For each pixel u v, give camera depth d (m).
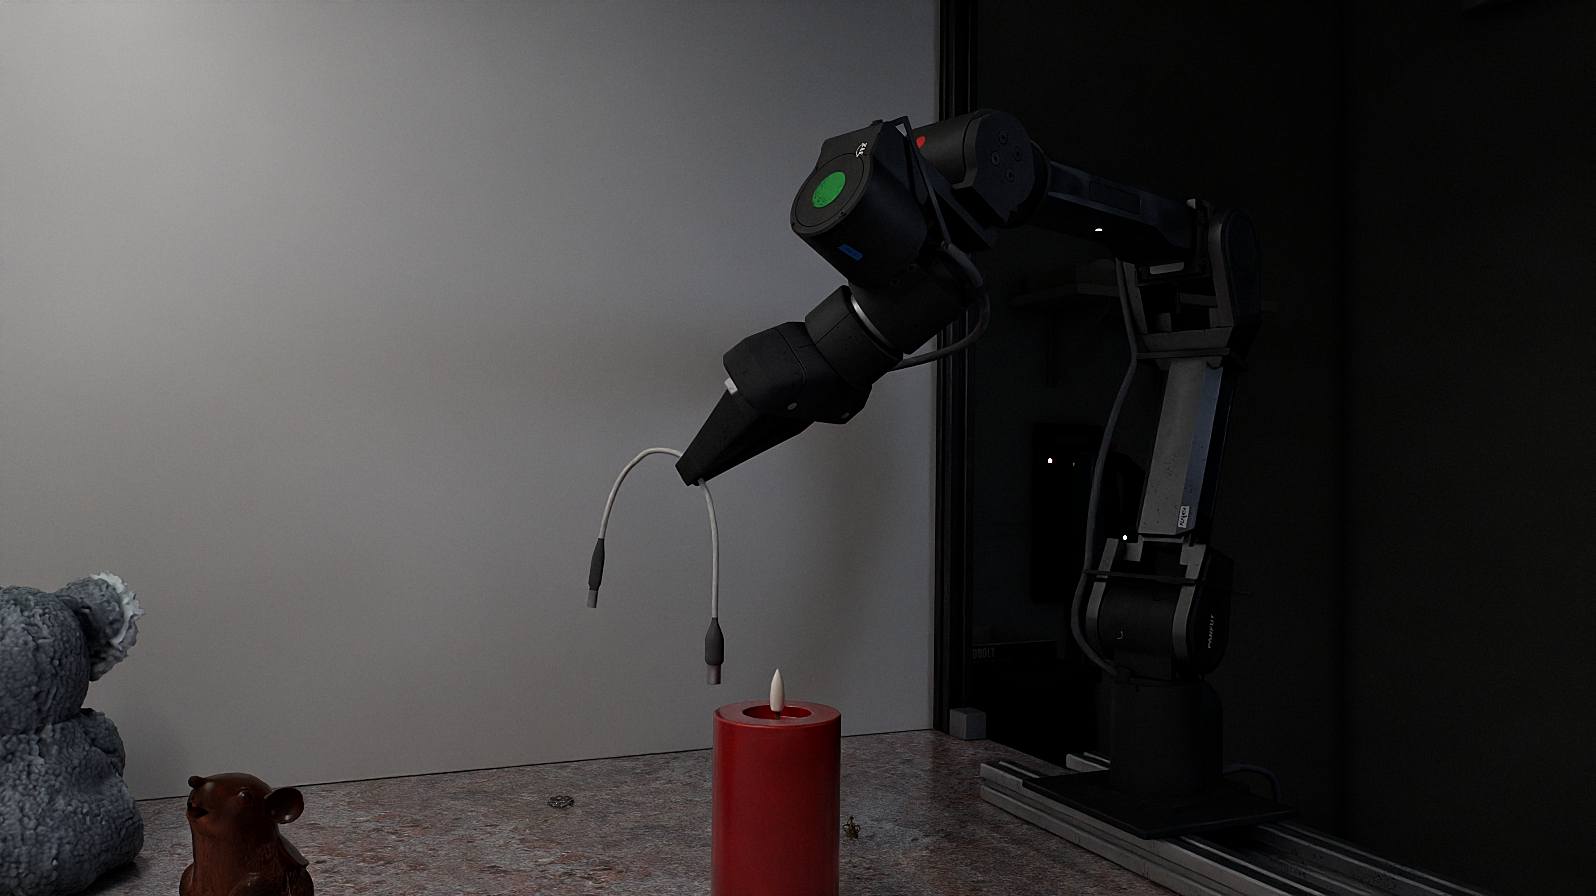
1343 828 2.458
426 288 1.010
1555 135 2.081
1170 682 0.814
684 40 1.111
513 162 1.043
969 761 1.074
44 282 0.895
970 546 1.197
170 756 0.924
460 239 1.023
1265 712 2.372
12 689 0.709
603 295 1.074
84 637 0.762
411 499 1.002
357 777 0.981
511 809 0.904
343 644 0.978
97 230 0.910
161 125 0.929
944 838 0.846
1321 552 2.447
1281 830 0.776
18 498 0.886
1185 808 0.795
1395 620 2.355
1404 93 2.362
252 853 0.610
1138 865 0.771
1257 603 2.368
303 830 0.846
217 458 0.941
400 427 1.000
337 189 0.982
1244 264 0.852
